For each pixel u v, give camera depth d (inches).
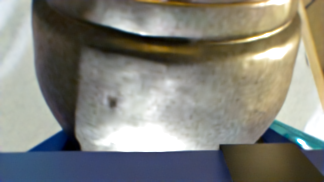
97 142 5.47
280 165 3.49
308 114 20.32
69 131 5.70
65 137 6.44
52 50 5.14
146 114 5.03
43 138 13.47
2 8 11.55
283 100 5.83
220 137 5.35
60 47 5.03
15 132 12.92
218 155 3.92
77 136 5.64
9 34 11.87
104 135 5.31
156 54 4.72
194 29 4.67
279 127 17.51
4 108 12.49
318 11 65.76
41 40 5.28
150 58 4.72
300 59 18.70
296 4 5.33
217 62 4.82
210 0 4.56
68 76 5.14
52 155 3.92
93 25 4.83
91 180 3.51
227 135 5.37
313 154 3.93
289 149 3.87
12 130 12.85
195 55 4.76
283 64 5.35
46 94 5.61
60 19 5.04
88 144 5.63
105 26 4.76
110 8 4.64
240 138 5.53
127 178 3.54
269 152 3.80
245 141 5.67
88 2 4.71
